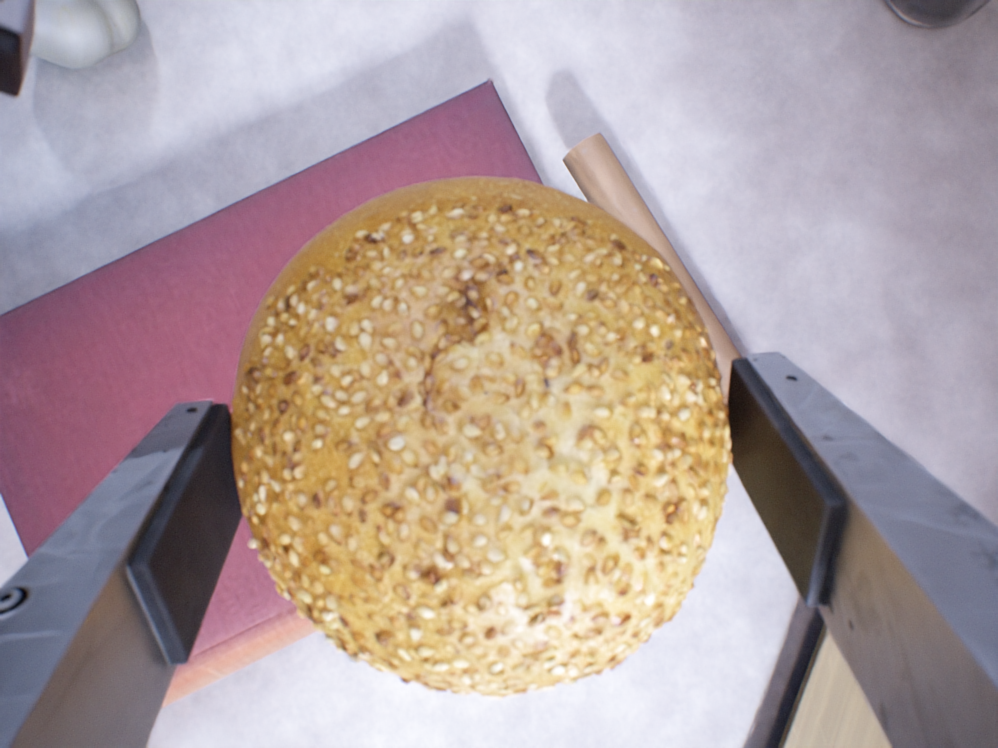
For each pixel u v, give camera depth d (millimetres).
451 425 85
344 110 262
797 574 88
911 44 258
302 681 248
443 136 236
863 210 254
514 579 84
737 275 254
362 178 235
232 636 226
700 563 98
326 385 89
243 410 98
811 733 231
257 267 234
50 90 266
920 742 68
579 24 262
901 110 256
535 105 260
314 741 246
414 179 235
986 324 250
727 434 100
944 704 64
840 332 251
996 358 249
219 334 233
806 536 85
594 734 244
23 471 231
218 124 263
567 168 242
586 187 238
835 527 80
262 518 94
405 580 85
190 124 263
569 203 105
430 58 263
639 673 245
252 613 226
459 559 83
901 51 258
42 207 263
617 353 89
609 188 234
